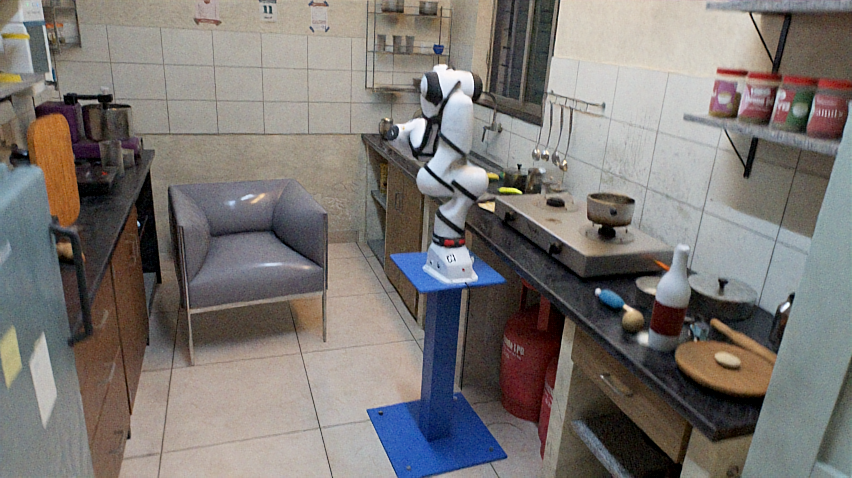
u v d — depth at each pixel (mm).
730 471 1327
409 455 2319
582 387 1879
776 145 1755
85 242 2025
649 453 1783
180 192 3073
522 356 2481
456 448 2374
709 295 1745
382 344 3130
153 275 3586
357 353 3032
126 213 2337
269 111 4013
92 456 1681
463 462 2300
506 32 3835
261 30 3835
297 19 3882
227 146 4014
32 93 2583
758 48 1806
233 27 3777
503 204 2453
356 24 4010
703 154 2024
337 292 3694
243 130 4002
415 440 2405
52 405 1170
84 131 3119
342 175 4340
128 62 3649
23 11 2490
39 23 2698
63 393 1251
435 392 2333
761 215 1818
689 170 2089
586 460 2003
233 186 3250
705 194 2025
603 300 1772
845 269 782
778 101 1580
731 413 1306
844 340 789
